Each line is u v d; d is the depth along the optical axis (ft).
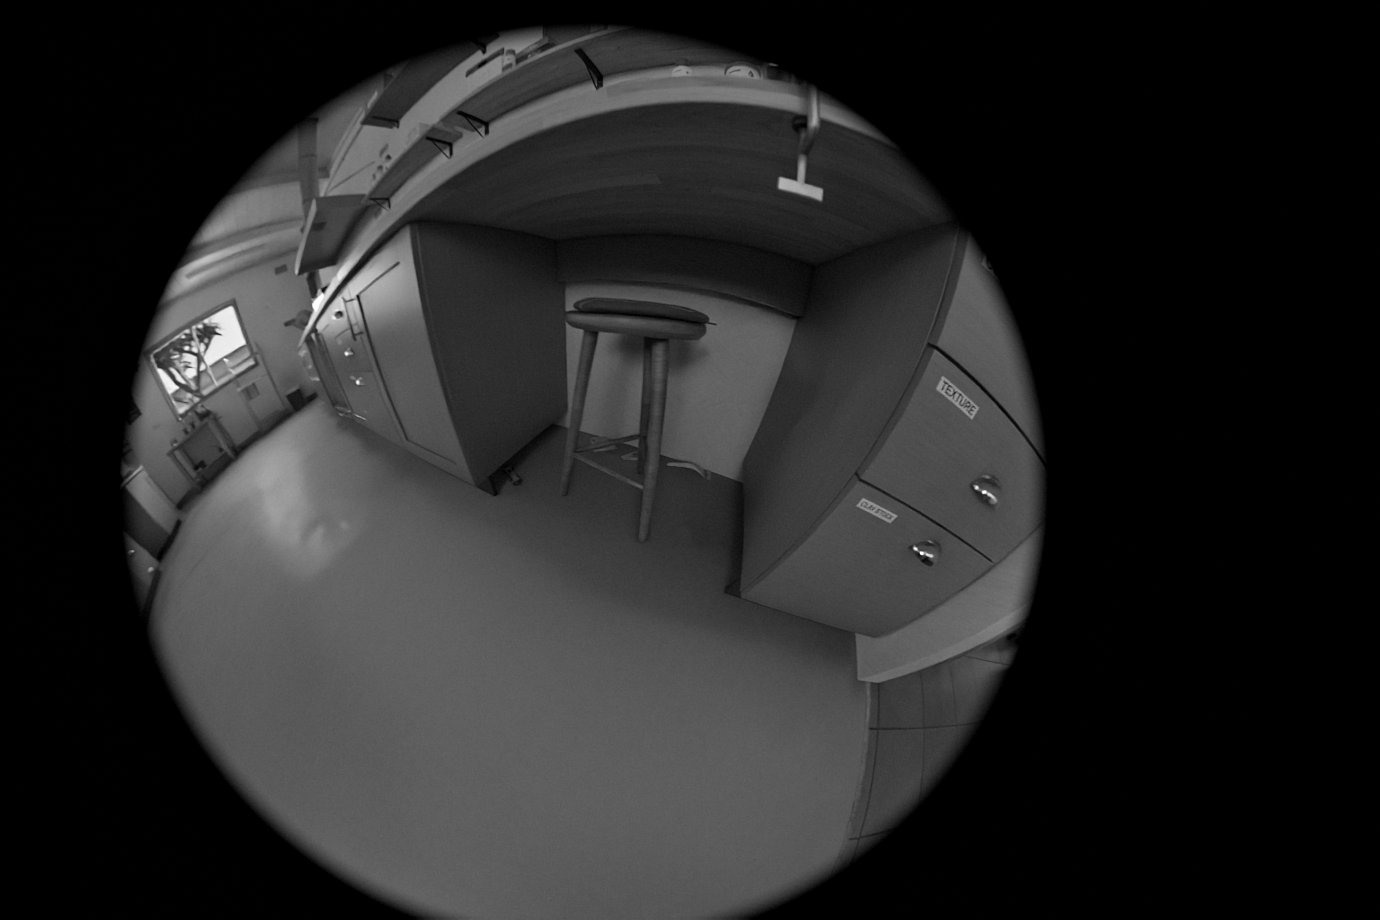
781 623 1.609
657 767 0.928
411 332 1.443
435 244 0.996
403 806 0.495
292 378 6.704
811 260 0.931
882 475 0.573
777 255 1.138
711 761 0.895
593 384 3.262
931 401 0.296
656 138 0.300
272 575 1.568
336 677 1.085
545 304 2.308
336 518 2.437
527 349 2.397
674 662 1.516
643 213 1.074
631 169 0.539
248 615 1.047
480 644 1.607
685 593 1.953
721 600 1.869
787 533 1.214
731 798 0.633
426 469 3.224
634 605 1.898
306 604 1.481
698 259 1.533
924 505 0.457
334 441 4.148
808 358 1.290
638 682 1.424
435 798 0.628
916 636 0.594
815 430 1.130
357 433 4.317
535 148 0.382
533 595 1.962
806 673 1.210
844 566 0.907
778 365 1.921
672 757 0.971
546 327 2.508
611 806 0.730
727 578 2.026
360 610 1.621
